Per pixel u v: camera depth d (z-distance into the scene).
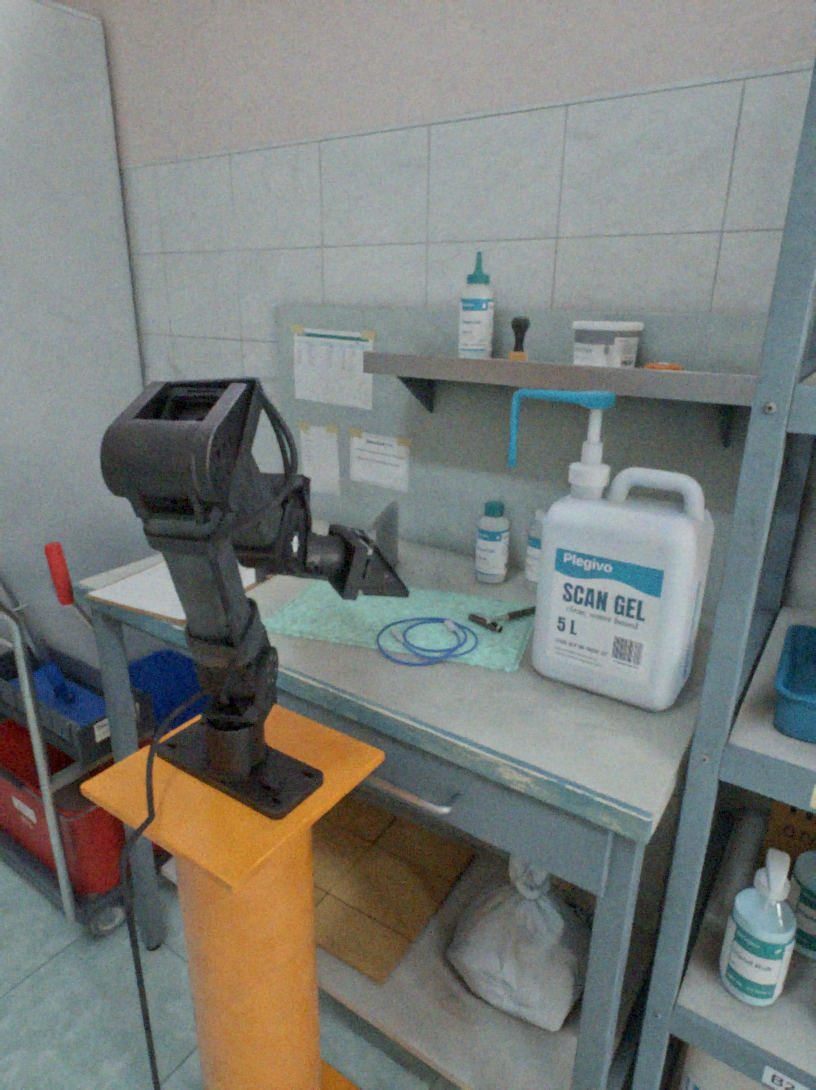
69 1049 1.292
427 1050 1.106
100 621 1.223
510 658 0.963
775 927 0.816
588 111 1.039
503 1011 1.157
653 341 1.056
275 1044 0.790
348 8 1.215
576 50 1.028
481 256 1.118
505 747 0.778
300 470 1.555
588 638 0.858
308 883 0.775
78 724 1.342
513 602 1.141
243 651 0.650
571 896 1.292
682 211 1.004
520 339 1.069
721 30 0.922
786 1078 0.779
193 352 1.680
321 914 1.335
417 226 1.251
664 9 0.952
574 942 1.163
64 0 1.611
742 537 0.651
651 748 0.780
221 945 0.730
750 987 0.836
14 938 1.513
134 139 1.602
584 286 1.111
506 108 1.106
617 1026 1.146
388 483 1.421
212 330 1.622
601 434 1.141
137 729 1.409
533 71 1.070
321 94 1.292
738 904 0.846
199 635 0.652
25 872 1.523
